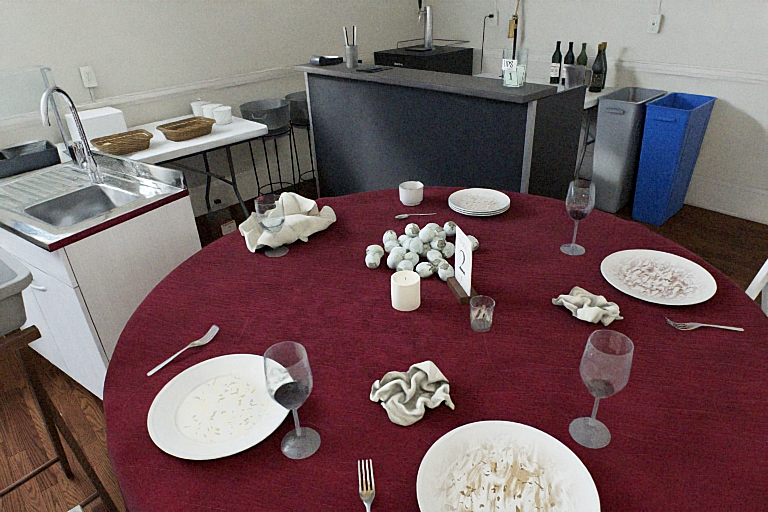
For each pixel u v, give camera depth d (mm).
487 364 1036
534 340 1097
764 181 3134
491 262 1403
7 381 2180
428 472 790
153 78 3183
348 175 2942
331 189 3124
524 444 836
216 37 3371
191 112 3427
